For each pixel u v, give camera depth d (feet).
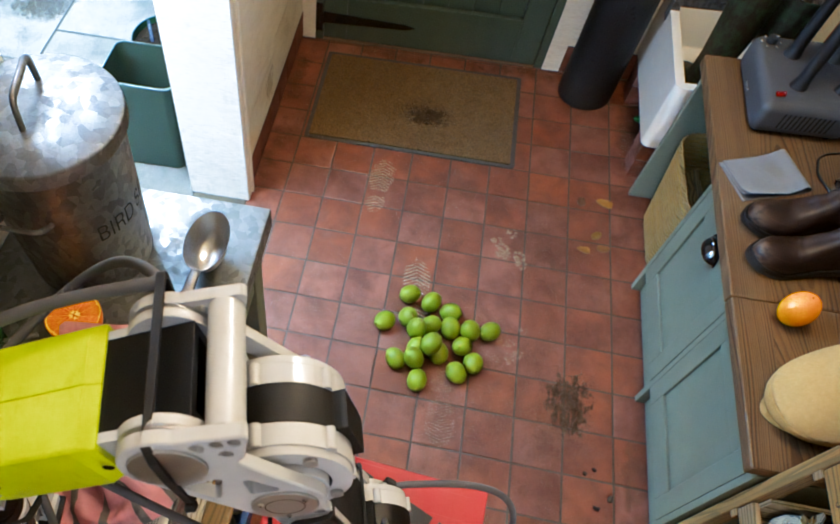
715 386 4.410
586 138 7.121
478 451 5.391
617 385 5.676
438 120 7.235
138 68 6.528
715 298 4.592
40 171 1.842
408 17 7.488
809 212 4.261
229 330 0.807
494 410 5.567
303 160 6.978
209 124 5.900
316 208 6.652
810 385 3.620
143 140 6.630
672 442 4.850
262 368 0.941
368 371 5.749
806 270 4.225
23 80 1.986
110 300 2.430
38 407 0.847
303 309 6.063
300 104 7.398
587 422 5.510
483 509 2.063
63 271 2.289
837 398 3.533
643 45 6.944
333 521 1.162
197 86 5.554
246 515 4.214
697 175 5.966
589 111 7.325
